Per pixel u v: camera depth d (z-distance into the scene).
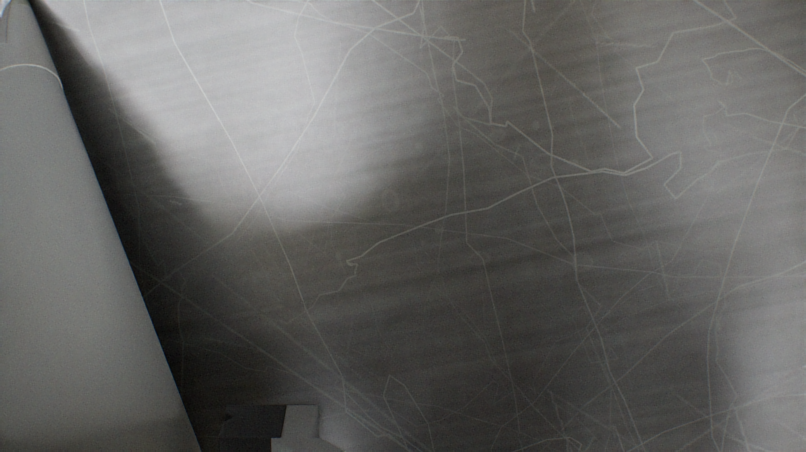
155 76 0.321
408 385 0.318
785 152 0.297
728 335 0.304
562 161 0.306
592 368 0.310
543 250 0.309
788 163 0.297
